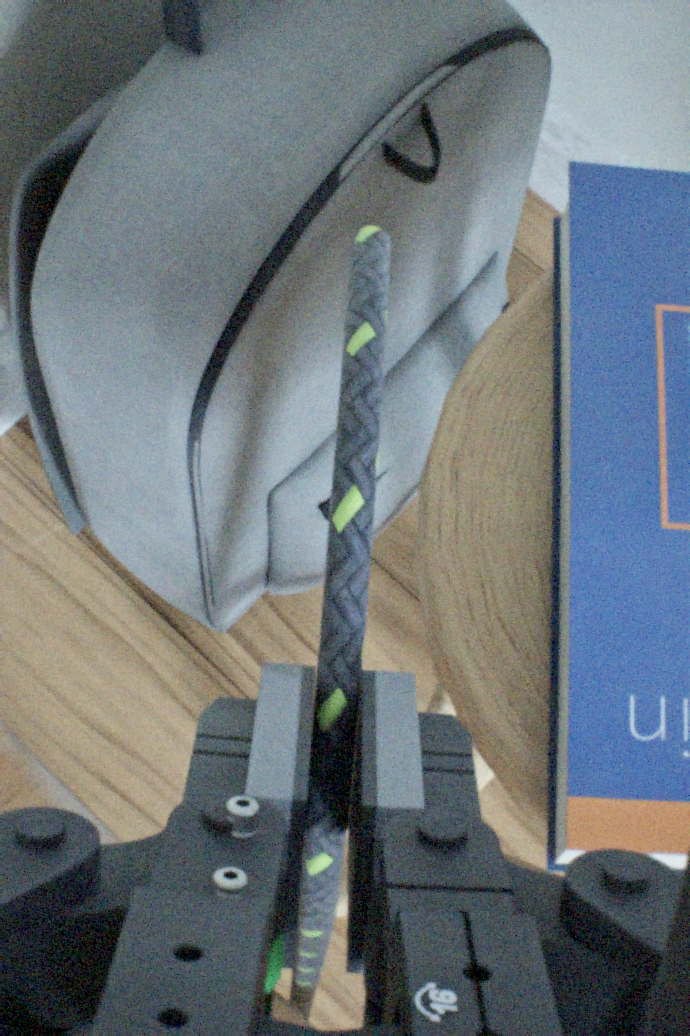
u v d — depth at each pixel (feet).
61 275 2.480
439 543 2.016
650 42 3.346
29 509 3.629
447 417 2.090
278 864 0.502
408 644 3.544
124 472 2.864
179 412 2.503
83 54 2.955
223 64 2.363
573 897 0.500
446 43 2.433
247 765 0.595
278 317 2.429
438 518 2.030
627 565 1.860
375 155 2.358
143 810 3.373
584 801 1.748
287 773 0.566
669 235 2.040
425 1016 0.407
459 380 2.116
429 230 2.717
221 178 2.331
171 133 2.352
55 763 3.403
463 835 0.520
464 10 2.498
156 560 3.202
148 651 3.511
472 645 1.965
